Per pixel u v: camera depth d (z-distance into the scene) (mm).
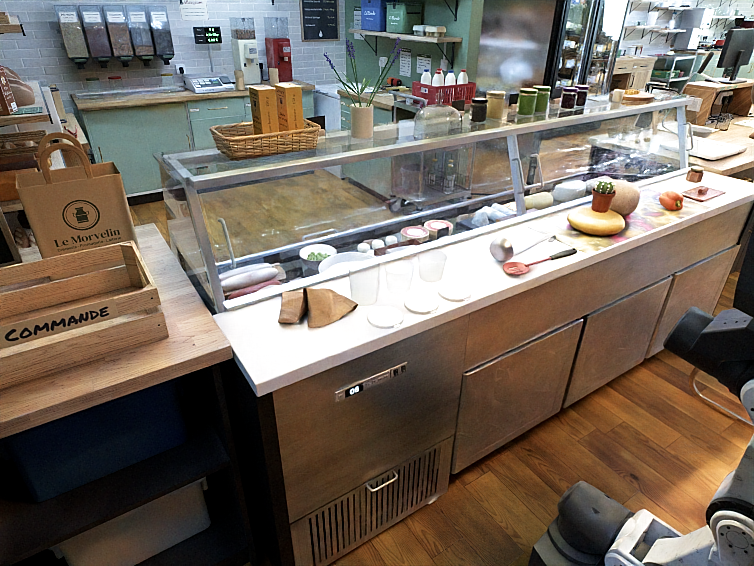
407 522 1766
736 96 3612
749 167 2603
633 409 2271
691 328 1051
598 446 2080
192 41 4507
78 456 1241
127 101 3949
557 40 3981
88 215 1386
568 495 1487
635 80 7627
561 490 1890
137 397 1262
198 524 1575
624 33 7780
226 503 1690
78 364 1093
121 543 1435
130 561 1483
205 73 4519
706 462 2014
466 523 1766
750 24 9208
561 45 6029
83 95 4091
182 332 1205
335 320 1289
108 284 1340
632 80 7584
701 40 9047
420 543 1699
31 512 1216
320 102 4922
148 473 1320
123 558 1463
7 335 988
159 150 4293
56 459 1211
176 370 1111
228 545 1560
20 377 1036
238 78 4379
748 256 880
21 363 1025
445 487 1817
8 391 1019
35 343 1145
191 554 1534
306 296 1278
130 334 1130
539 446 2075
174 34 4405
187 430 1452
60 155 2649
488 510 1812
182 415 1374
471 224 2330
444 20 3997
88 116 3882
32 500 1245
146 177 4308
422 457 1637
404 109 4005
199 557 1526
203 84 4279
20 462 1165
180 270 1476
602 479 1936
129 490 1274
